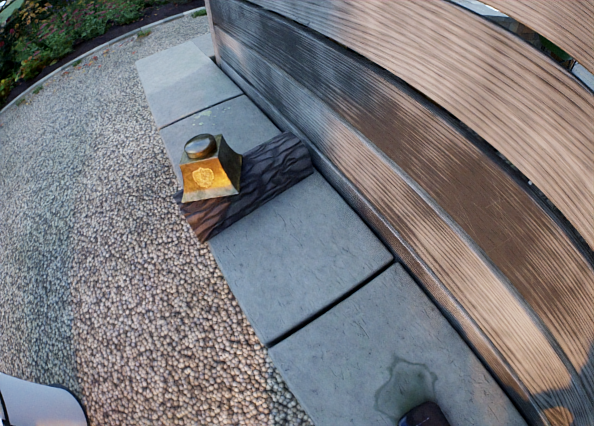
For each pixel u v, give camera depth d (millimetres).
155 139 1281
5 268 840
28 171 1194
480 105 205
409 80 261
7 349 633
